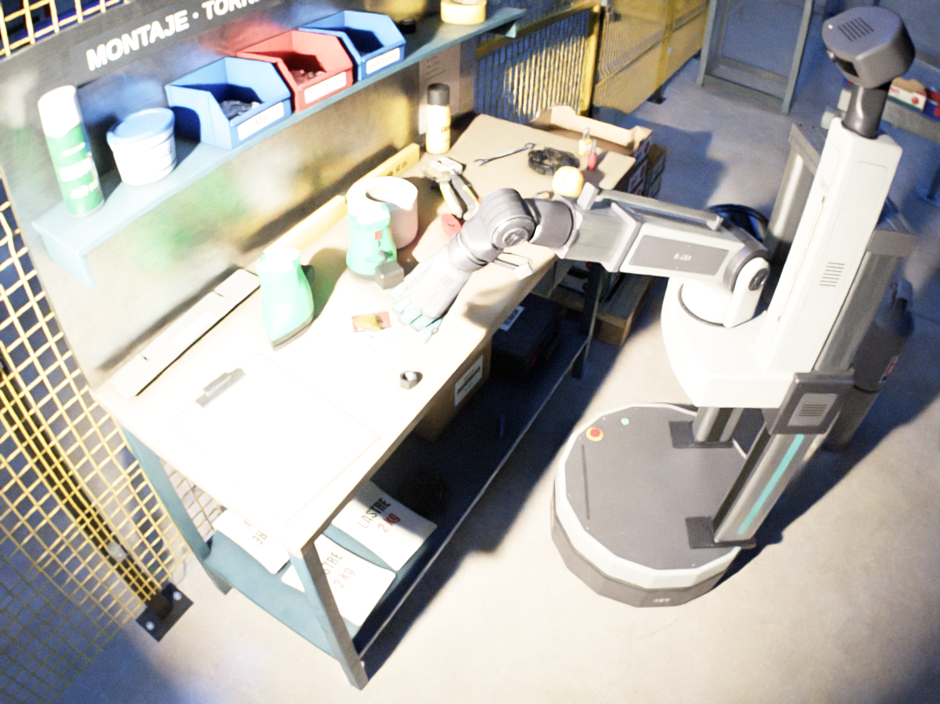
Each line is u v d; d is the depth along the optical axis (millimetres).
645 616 1727
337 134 1495
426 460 1857
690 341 1254
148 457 1259
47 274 914
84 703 1358
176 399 1100
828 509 1991
